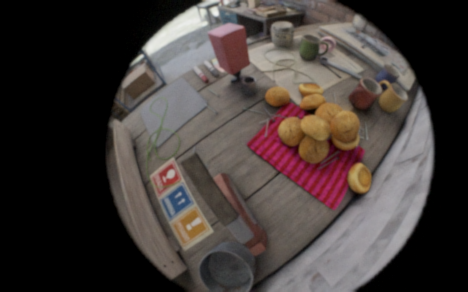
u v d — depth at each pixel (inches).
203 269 8.29
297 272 8.11
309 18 38.72
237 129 14.67
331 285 4.88
